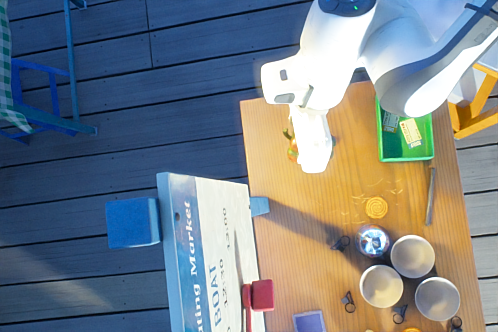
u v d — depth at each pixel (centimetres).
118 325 203.4
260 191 113.4
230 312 53.1
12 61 180.0
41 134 217.0
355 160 110.5
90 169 211.4
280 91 64.6
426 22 108.9
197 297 41.4
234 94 203.7
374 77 59.6
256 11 207.2
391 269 102.7
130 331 202.3
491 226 182.7
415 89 54.8
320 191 111.1
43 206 213.7
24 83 220.5
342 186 110.4
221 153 202.4
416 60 54.6
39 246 212.3
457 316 104.1
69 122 190.4
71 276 208.6
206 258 46.1
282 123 114.0
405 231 107.3
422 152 107.8
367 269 103.0
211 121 204.4
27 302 211.0
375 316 106.8
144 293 202.6
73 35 218.5
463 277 104.5
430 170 107.6
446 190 106.6
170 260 37.5
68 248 209.9
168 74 209.5
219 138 203.1
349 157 110.7
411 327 105.0
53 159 215.3
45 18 221.6
